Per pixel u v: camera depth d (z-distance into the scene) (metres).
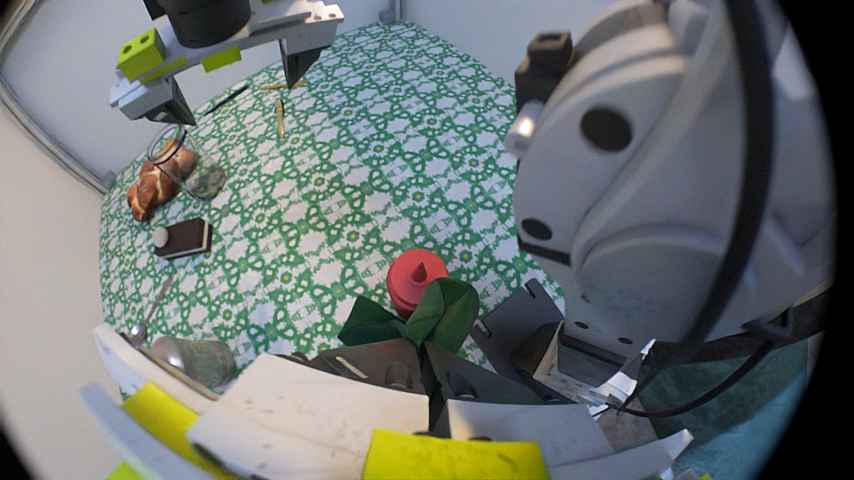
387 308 0.354
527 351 0.272
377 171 0.446
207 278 0.379
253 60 0.579
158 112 0.150
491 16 0.450
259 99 0.556
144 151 0.533
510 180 0.428
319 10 0.170
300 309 0.357
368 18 0.664
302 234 0.405
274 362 0.054
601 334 0.079
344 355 0.075
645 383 0.068
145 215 0.403
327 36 0.179
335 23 0.167
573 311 0.081
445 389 0.063
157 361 0.051
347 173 0.447
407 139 0.472
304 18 0.149
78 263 0.320
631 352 0.072
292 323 0.348
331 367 0.062
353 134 0.484
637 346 0.066
